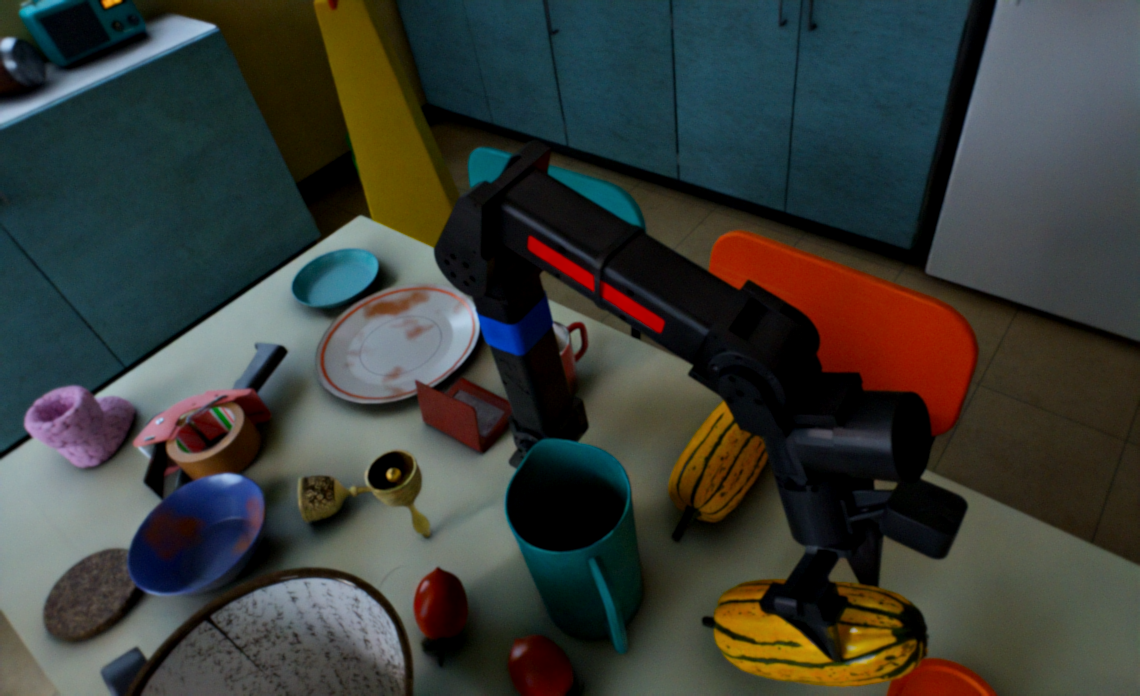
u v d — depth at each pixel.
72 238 1.939
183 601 0.830
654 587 0.775
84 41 1.933
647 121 2.384
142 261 2.105
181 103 2.029
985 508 0.793
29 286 1.901
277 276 1.252
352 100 1.474
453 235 0.560
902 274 2.156
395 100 1.490
